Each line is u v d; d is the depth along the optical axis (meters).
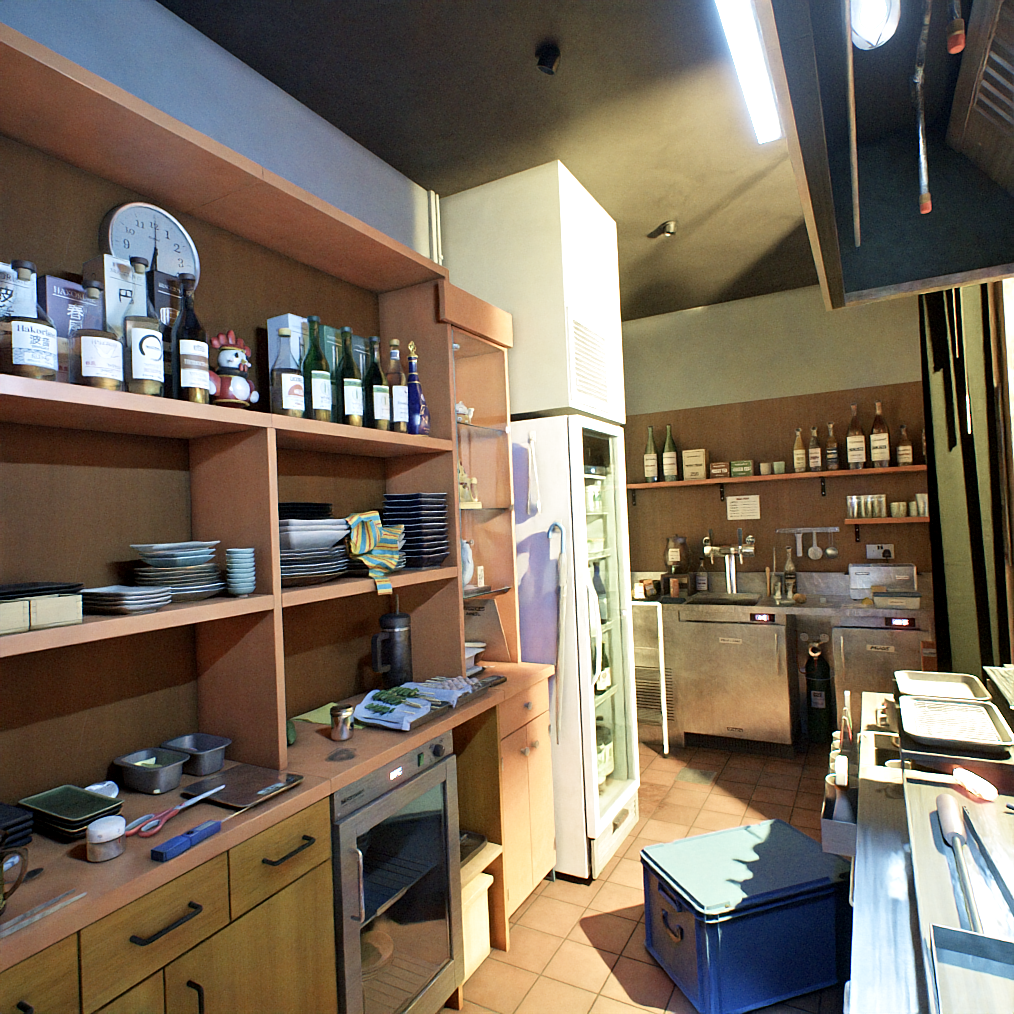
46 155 1.487
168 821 1.345
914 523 3.986
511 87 2.171
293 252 2.074
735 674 3.924
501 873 2.243
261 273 2.007
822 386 4.229
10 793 1.366
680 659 4.084
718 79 2.176
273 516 1.617
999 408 2.160
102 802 1.360
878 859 1.131
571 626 2.627
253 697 1.643
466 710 2.048
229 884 1.293
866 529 4.111
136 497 1.631
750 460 4.301
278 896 1.391
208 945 1.244
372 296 2.459
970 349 2.179
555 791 2.664
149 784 1.481
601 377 2.929
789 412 4.325
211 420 1.478
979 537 2.098
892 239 1.757
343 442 1.971
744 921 1.932
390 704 1.933
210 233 1.855
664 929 2.120
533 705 2.508
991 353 2.159
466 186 2.802
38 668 1.423
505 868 2.252
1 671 1.363
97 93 1.289
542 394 2.659
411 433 2.249
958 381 2.141
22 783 1.386
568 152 2.574
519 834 2.365
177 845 1.201
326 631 2.172
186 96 1.822
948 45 0.940
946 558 2.150
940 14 1.333
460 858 2.137
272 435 1.626
